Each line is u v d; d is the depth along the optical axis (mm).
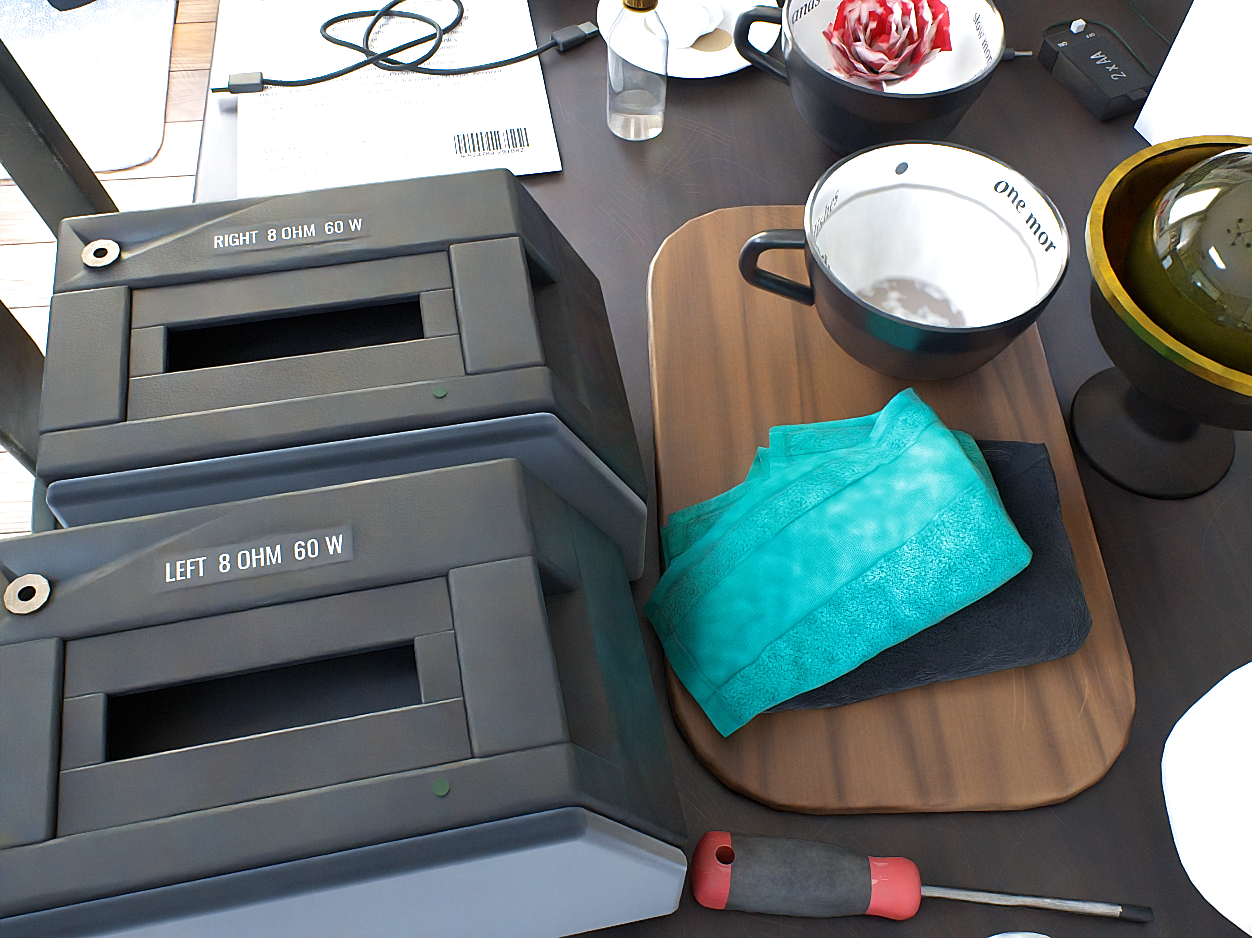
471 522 482
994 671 601
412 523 481
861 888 542
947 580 570
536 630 457
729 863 554
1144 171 632
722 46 898
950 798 578
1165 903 566
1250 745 503
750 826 582
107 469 497
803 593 579
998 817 587
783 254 769
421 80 868
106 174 1897
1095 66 864
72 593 462
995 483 635
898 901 542
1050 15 929
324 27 887
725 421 696
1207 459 689
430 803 420
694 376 714
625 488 573
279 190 805
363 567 470
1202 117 800
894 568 576
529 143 834
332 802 419
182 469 498
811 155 839
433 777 425
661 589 625
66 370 520
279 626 459
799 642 579
